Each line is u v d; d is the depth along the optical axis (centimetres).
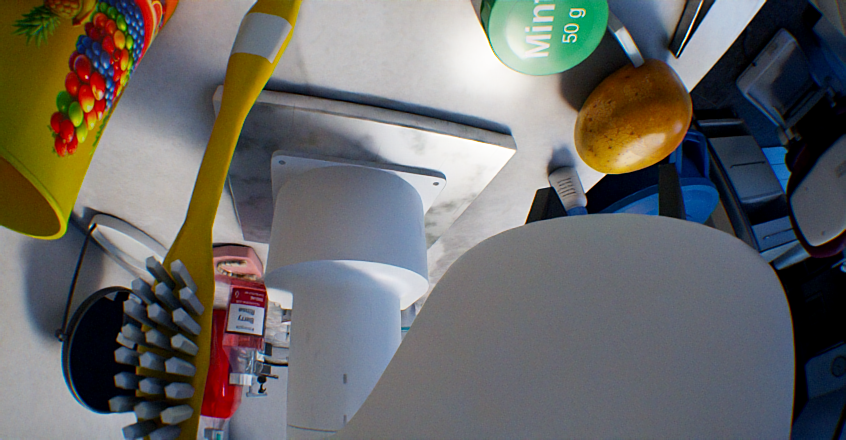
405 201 23.8
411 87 19.7
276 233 22.4
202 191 5.1
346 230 20.4
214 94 17.7
